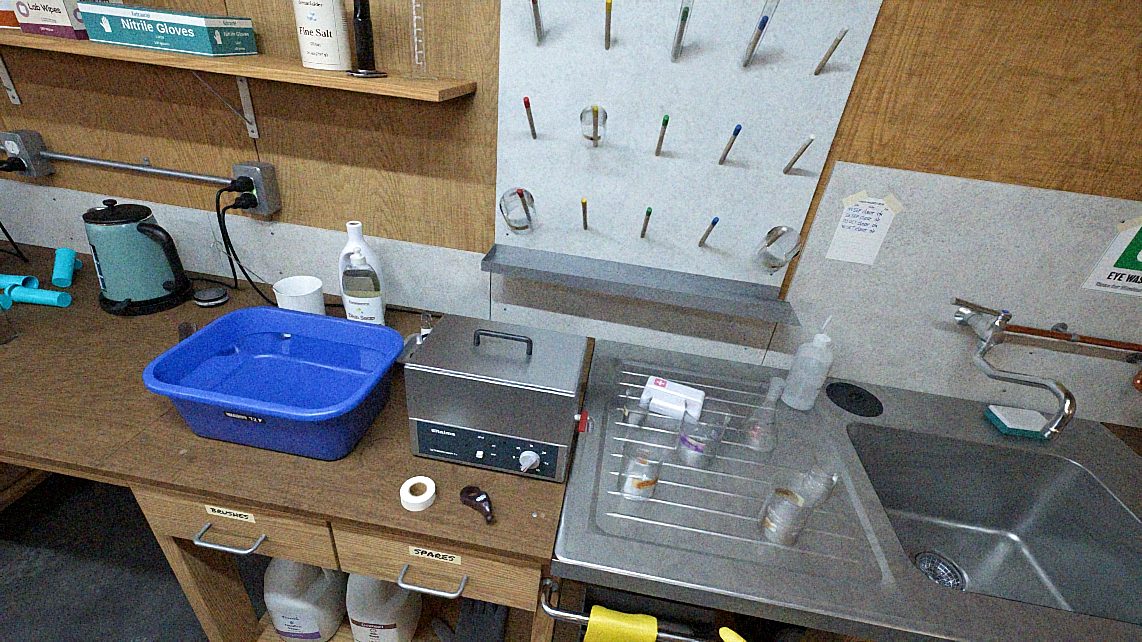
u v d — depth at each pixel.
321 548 0.827
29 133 1.204
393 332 0.948
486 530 0.760
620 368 1.176
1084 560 0.997
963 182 0.969
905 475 1.132
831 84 0.917
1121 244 0.982
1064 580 1.027
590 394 1.068
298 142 1.138
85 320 1.112
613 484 0.872
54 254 1.352
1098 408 1.164
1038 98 0.895
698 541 0.790
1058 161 0.939
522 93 1.002
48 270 1.278
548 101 1.002
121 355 1.022
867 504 0.884
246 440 0.833
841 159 0.991
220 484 0.782
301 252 1.271
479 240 1.194
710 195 1.048
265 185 1.159
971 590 1.026
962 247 1.030
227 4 1.014
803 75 0.916
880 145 0.969
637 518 0.813
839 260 1.080
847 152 0.983
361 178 1.160
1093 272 1.015
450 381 0.766
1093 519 0.996
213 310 1.198
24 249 1.358
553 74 0.976
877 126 0.954
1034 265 1.027
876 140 0.966
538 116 1.019
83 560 1.541
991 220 0.996
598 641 0.765
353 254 1.071
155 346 1.058
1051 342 1.102
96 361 0.999
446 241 1.209
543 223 1.133
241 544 0.856
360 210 1.201
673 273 1.145
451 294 1.268
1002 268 1.039
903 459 1.114
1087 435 1.127
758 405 1.103
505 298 1.250
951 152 0.957
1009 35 0.856
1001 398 1.188
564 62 0.963
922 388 1.205
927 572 1.086
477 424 0.803
